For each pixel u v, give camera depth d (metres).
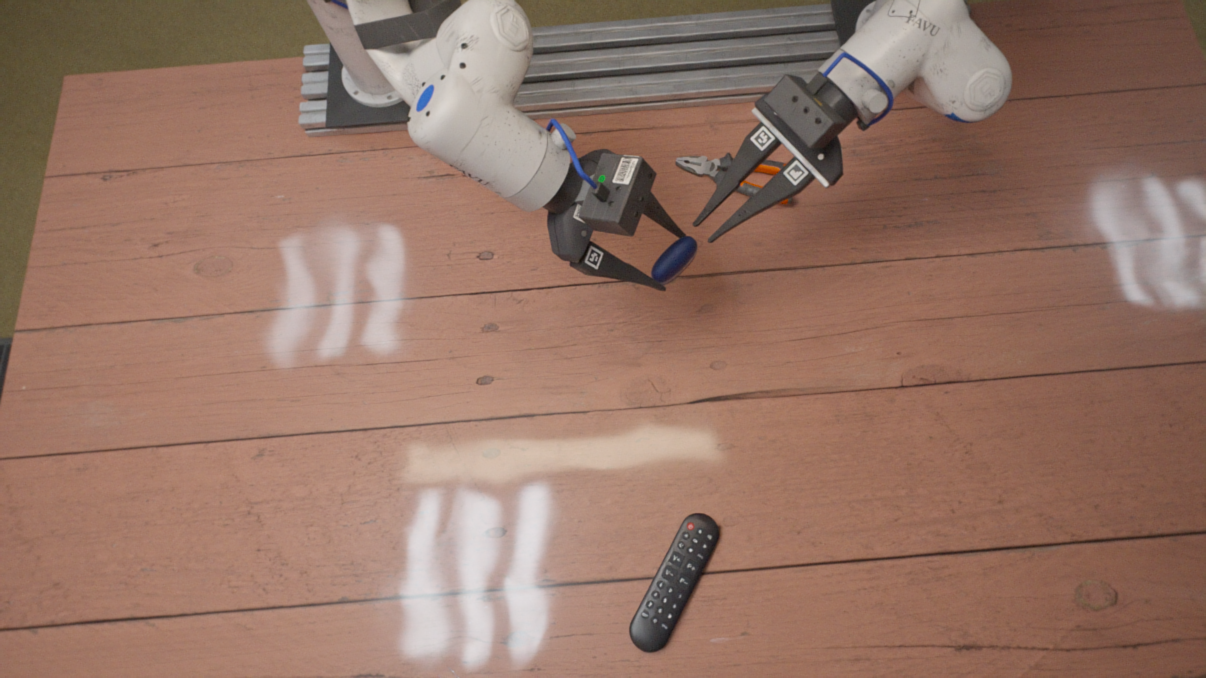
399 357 1.052
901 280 1.071
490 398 1.030
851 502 0.973
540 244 1.104
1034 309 1.052
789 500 0.976
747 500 0.977
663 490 0.984
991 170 1.125
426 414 1.025
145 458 1.014
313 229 1.121
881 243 1.091
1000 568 0.942
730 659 0.916
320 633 0.937
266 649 0.932
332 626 0.939
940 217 1.102
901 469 0.985
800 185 0.747
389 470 1.001
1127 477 0.974
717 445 1.001
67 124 1.193
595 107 1.159
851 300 1.063
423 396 1.033
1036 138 1.141
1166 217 1.093
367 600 0.948
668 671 0.913
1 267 2.024
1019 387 1.017
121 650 0.936
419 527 0.976
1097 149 1.132
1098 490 0.970
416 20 0.627
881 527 0.962
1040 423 1.000
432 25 0.627
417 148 1.162
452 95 0.583
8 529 0.988
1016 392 1.014
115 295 1.094
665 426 1.011
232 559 0.969
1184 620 0.917
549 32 1.178
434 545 0.968
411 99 0.672
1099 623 0.919
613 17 2.245
